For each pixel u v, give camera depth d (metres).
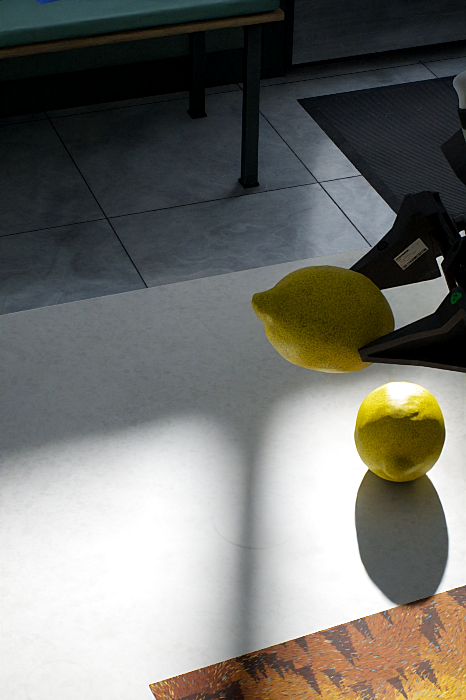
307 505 1.283
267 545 1.243
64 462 1.323
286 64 4.028
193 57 3.749
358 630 1.168
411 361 1.041
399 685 1.125
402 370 1.436
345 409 1.388
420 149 3.714
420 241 1.099
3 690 1.116
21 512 1.271
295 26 3.974
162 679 1.127
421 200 1.101
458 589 1.205
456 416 1.382
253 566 1.223
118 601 1.190
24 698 1.110
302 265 1.580
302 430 1.363
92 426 1.363
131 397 1.398
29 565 1.221
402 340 1.029
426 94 3.951
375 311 1.043
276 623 1.174
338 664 1.140
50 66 3.807
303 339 1.033
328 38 4.026
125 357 1.447
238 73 3.983
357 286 1.045
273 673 1.132
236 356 1.451
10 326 1.485
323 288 1.034
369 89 3.978
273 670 1.135
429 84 3.998
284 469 1.319
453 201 3.517
